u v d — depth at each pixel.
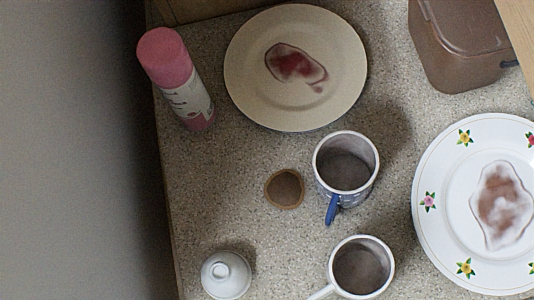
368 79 0.853
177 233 0.810
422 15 0.743
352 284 0.757
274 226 0.800
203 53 0.893
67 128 0.633
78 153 0.653
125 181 0.820
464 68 0.722
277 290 0.772
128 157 0.860
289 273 0.778
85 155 0.676
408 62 0.855
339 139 0.753
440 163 0.783
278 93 0.852
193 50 0.897
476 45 0.657
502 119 0.790
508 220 0.759
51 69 0.612
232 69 0.860
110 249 0.694
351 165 0.808
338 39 0.860
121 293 0.696
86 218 0.637
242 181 0.824
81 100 0.697
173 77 0.681
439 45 0.685
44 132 0.565
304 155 0.827
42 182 0.537
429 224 0.758
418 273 0.759
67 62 0.668
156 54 0.656
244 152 0.837
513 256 0.742
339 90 0.835
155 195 0.977
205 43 0.898
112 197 0.747
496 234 0.755
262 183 0.820
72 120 0.653
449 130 0.793
